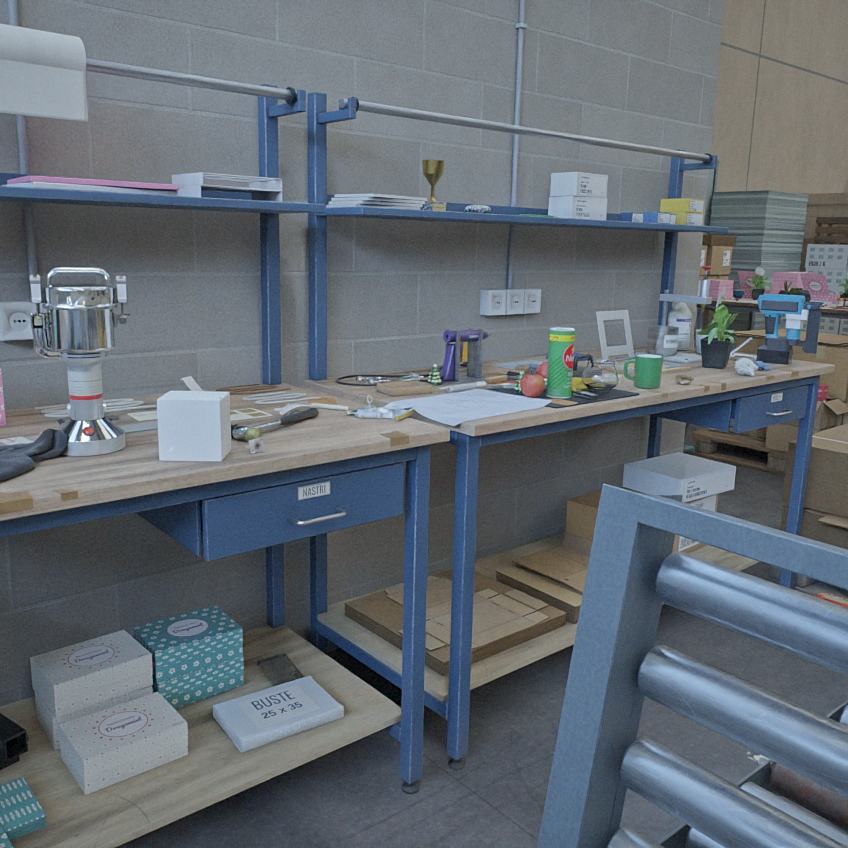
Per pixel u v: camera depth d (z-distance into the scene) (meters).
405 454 1.774
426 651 2.217
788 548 0.627
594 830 0.772
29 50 1.594
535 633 2.390
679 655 0.747
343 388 2.248
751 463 5.040
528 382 2.120
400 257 2.560
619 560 0.740
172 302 2.116
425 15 2.462
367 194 2.155
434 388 2.282
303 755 1.823
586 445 3.329
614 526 0.746
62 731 1.759
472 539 1.957
